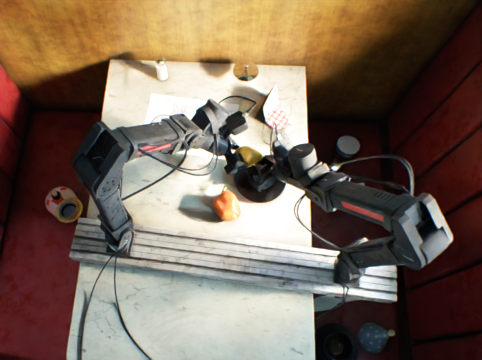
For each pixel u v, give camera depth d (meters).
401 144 1.532
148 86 1.387
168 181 1.275
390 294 1.128
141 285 1.171
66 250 1.504
